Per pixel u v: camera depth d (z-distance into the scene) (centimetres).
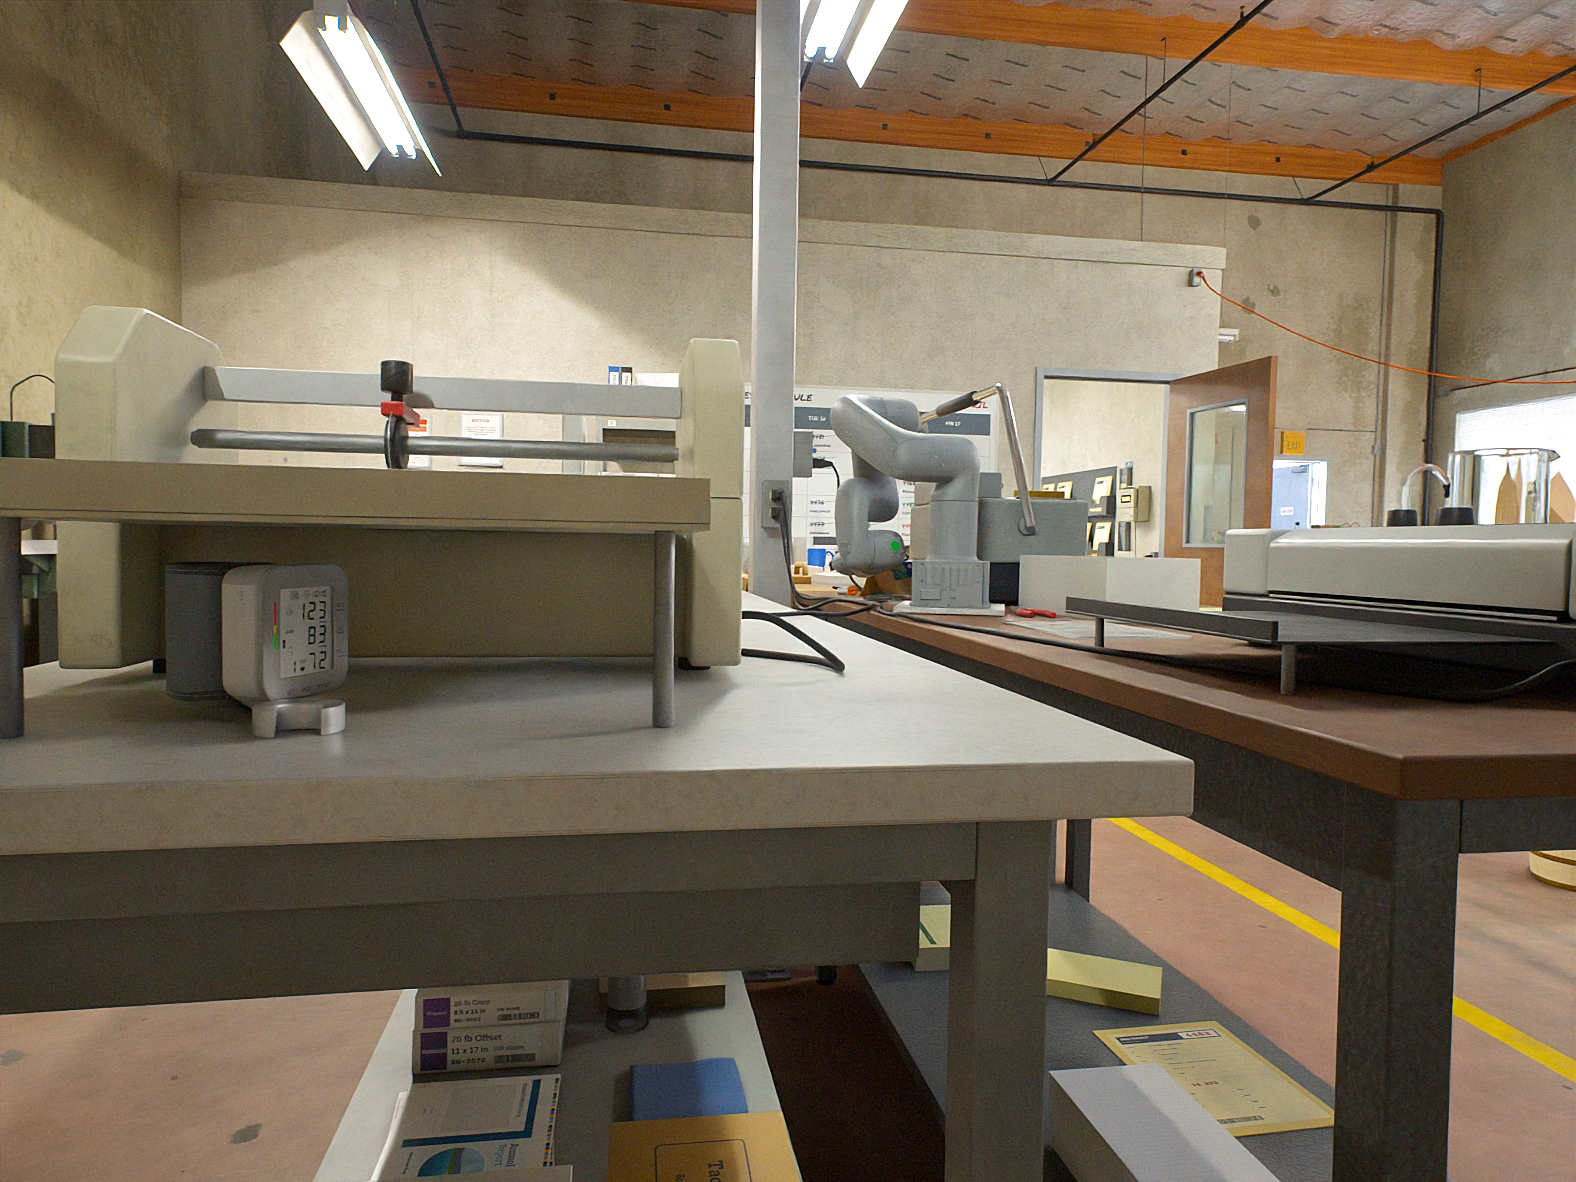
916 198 1126.6
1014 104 1082.3
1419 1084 61.8
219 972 58.0
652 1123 125.8
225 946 58.0
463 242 581.4
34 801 42.8
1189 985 186.5
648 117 1066.6
